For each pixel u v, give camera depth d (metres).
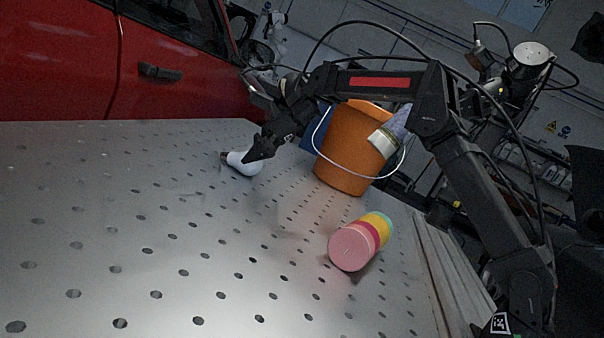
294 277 0.504
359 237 0.578
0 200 0.386
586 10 5.005
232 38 1.770
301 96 0.739
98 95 0.967
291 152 1.267
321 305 0.471
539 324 0.429
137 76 1.083
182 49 1.313
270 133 0.770
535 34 5.250
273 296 0.448
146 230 0.446
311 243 0.636
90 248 0.372
